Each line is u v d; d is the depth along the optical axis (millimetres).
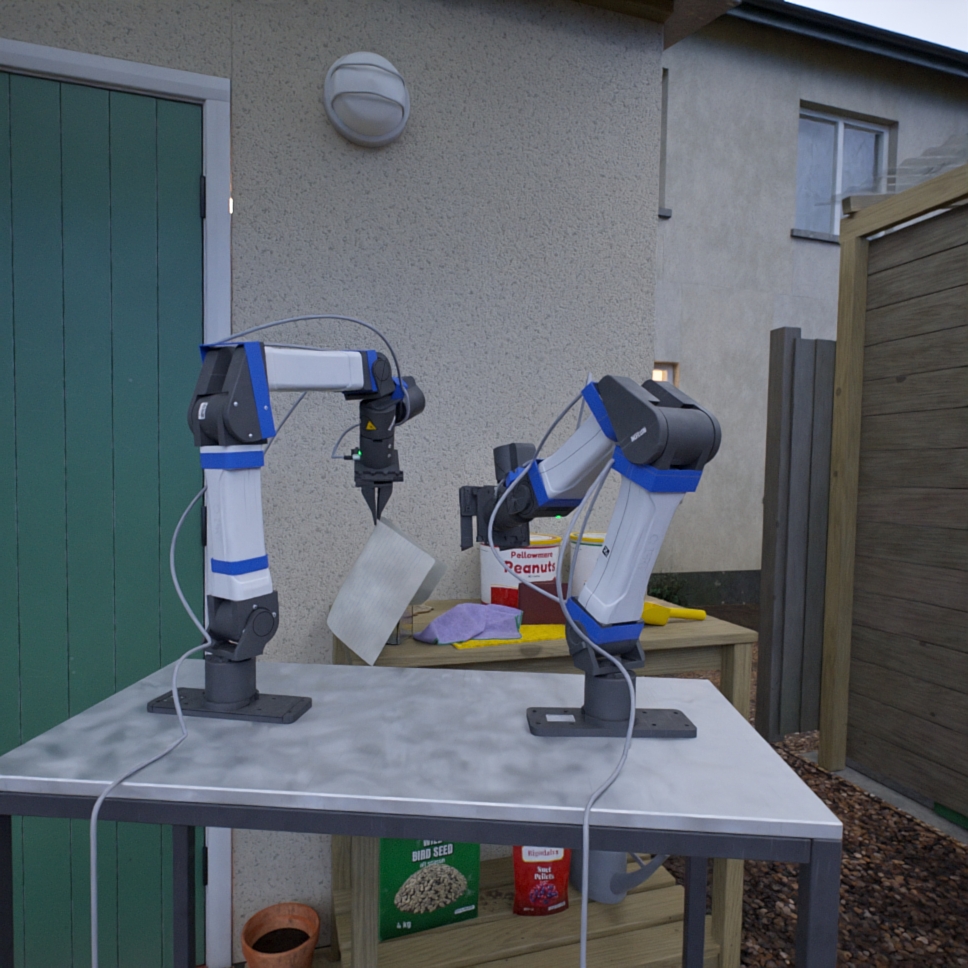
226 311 1441
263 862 1536
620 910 1473
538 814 600
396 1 1523
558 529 1713
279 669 1000
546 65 1638
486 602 1506
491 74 1598
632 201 1727
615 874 1484
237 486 800
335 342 1522
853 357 2492
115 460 1406
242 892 1525
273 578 1509
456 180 1586
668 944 1368
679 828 590
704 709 857
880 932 1660
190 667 1003
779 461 2791
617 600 750
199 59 1408
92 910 599
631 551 725
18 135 1324
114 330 1393
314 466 1523
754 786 645
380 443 1025
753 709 3264
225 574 808
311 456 1520
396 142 1539
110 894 1448
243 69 1435
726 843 588
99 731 754
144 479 1425
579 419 920
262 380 798
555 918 1443
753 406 5942
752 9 5415
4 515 1351
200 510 1461
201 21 1405
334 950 1533
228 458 781
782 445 2788
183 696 847
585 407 1718
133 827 1455
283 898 1554
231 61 1428
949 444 2190
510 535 1057
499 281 1631
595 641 765
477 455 1638
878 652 2446
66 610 1394
